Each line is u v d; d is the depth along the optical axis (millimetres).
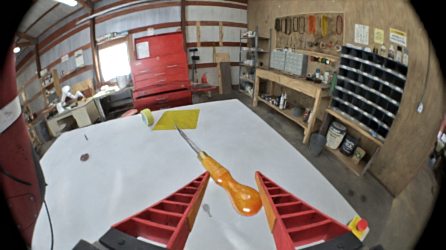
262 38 2749
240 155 609
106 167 509
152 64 1300
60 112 1619
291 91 2533
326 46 1458
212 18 2880
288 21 1929
